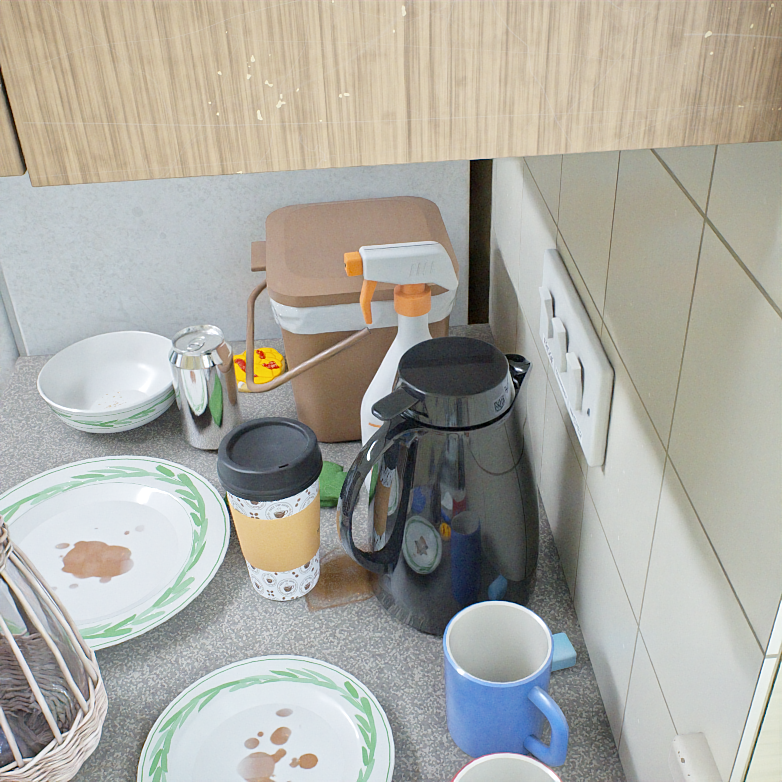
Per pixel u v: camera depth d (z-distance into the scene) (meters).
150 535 0.943
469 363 0.758
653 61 0.358
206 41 0.342
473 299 1.436
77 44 0.339
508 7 0.343
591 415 0.697
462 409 0.726
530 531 0.806
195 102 0.354
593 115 0.368
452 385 0.734
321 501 0.970
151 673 0.816
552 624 0.845
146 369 1.153
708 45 0.356
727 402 0.475
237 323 1.244
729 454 0.477
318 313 0.944
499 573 0.795
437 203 1.171
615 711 0.740
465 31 0.347
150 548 0.928
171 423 1.098
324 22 0.341
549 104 0.365
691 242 0.508
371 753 0.728
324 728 0.760
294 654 0.827
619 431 0.673
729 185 0.453
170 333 1.245
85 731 0.714
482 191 1.270
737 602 0.481
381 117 0.362
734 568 0.481
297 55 0.347
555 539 0.922
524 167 0.941
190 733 0.751
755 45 0.358
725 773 0.514
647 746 0.659
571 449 0.826
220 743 0.752
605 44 0.353
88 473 1.001
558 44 0.352
